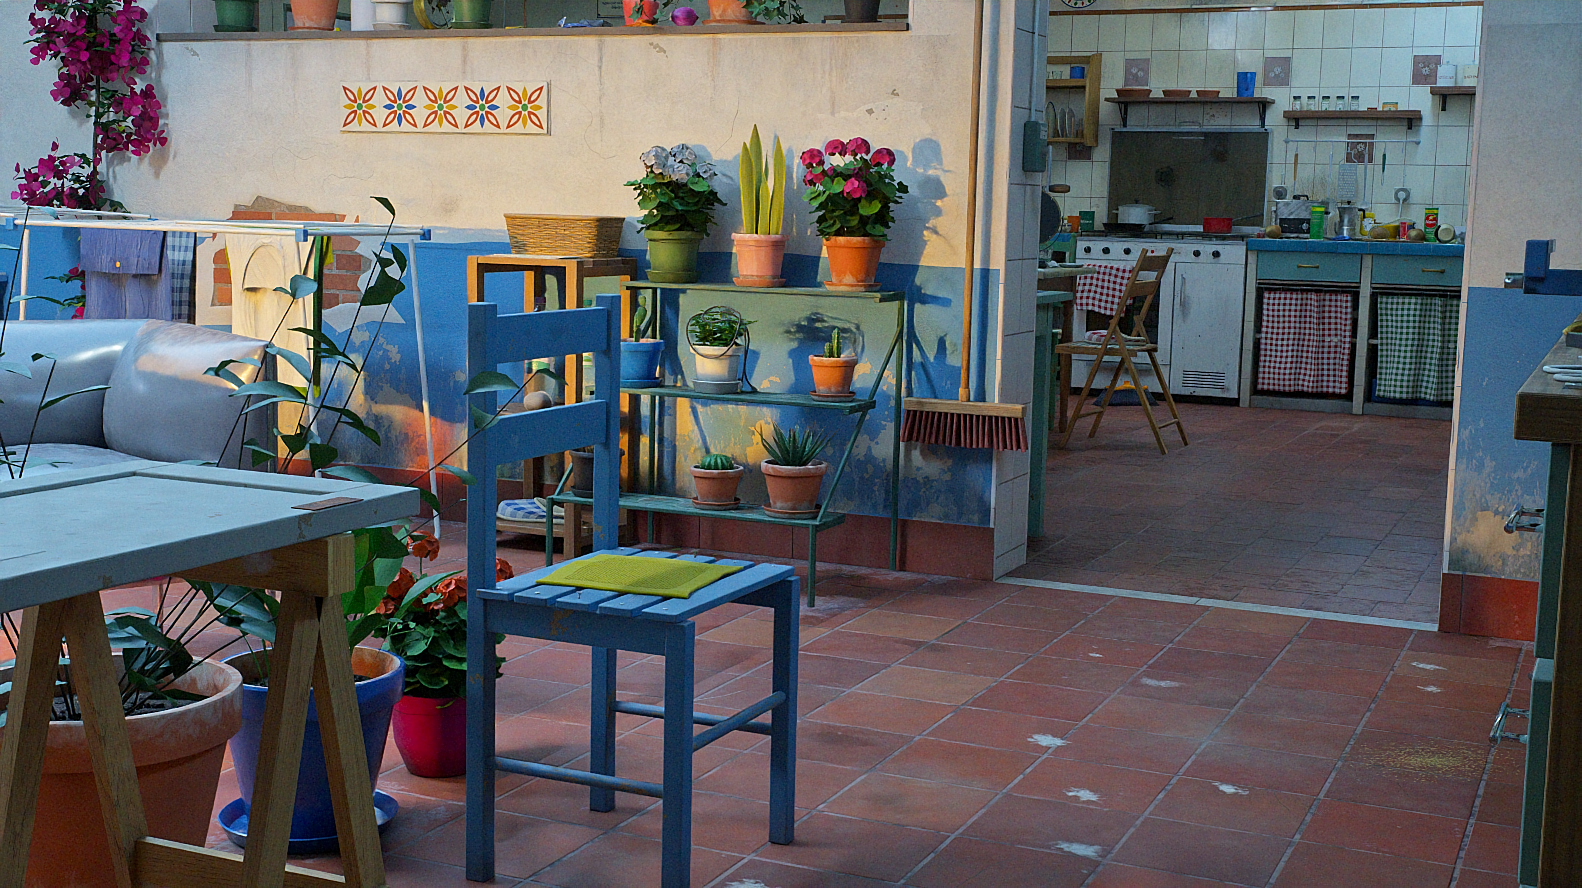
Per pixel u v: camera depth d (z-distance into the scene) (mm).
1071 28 10546
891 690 3930
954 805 3190
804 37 5156
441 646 3202
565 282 5555
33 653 2036
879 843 2992
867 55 5085
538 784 3248
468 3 5710
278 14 10599
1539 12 4388
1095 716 3771
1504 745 3647
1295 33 10048
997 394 5032
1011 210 5003
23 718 2030
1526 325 4470
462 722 3242
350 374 5916
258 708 2829
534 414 2825
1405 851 3024
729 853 2932
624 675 3998
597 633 2655
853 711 3760
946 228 5044
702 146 5321
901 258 5107
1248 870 2916
